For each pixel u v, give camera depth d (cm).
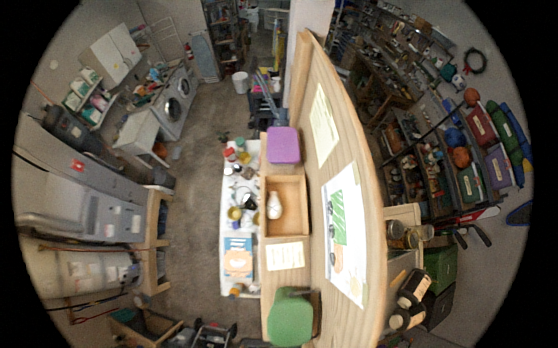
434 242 127.9
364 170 20.1
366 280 16.6
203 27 161.1
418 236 36.0
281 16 360.1
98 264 63.6
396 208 52.4
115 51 73.4
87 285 41.5
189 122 244.1
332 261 30.3
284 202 57.6
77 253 45.7
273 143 55.2
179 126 228.2
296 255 51.1
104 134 114.4
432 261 90.9
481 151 45.7
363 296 16.1
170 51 188.3
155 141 218.2
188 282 156.7
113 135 131.3
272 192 56.2
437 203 107.0
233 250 88.3
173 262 164.9
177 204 193.5
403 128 156.3
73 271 32.8
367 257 17.7
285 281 47.9
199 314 140.4
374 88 224.9
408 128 147.2
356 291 18.4
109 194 90.7
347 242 24.4
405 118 163.8
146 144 152.9
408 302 23.4
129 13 65.5
